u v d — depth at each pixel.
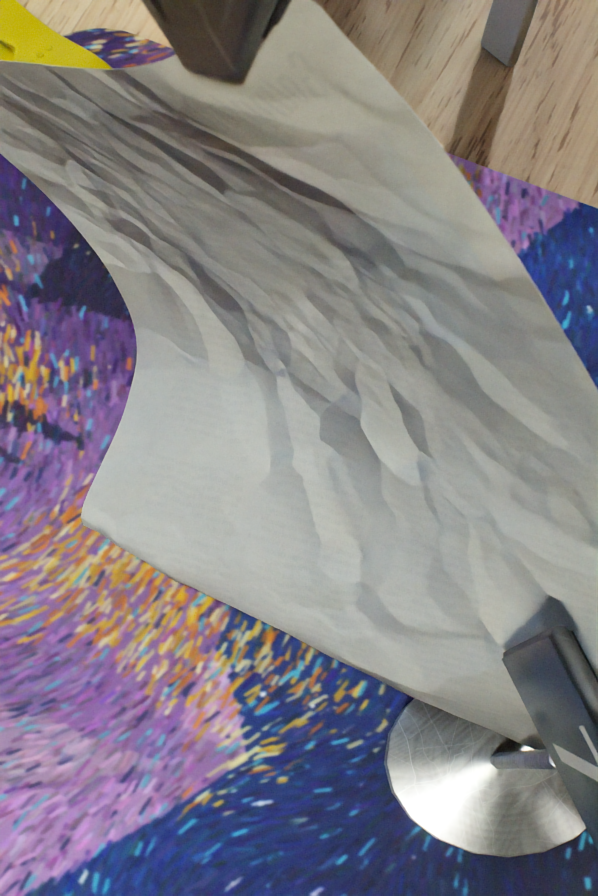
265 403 0.398
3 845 0.422
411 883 0.420
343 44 0.214
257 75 0.228
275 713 0.435
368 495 0.372
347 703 0.436
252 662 0.440
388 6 0.520
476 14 0.519
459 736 0.426
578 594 0.323
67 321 0.475
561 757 0.321
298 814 0.426
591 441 0.275
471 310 0.268
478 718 0.388
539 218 0.489
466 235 0.242
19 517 0.453
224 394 0.413
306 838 0.424
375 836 0.424
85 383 0.468
